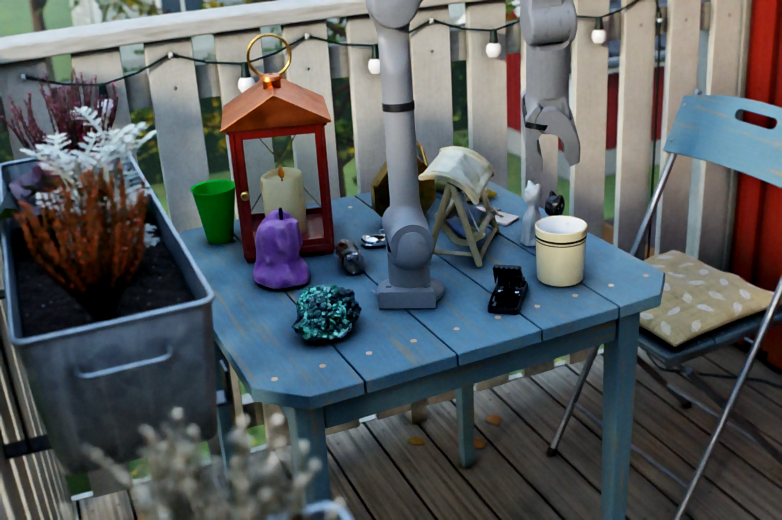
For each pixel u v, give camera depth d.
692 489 1.868
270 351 1.311
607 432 1.577
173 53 1.801
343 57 1.970
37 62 1.702
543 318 1.359
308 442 1.283
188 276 0.894
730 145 1.931
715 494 2.057
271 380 1.236
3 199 1.021
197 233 1.756
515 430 2.348
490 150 2.176
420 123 2.077
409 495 2.128
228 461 1.903
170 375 0.809
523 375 2.477
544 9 1.286
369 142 2.043
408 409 2.353
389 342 1.317
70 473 0.810
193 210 1.935
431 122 2.087
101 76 1.761
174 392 0.818
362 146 2.040
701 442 2.245
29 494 1.007
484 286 1.471
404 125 1.328
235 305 1.456
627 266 1.511
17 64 1.689
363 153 2.047
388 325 1.366
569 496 2.089
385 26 1.255
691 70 2.334
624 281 1.459
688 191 2.476
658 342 1.801
